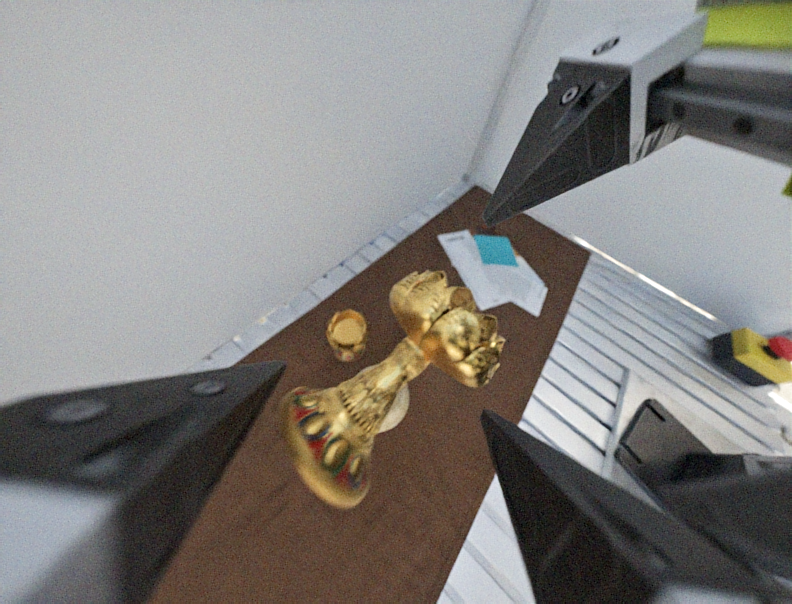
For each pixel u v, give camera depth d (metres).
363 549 0.246
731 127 0.070
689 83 0.079
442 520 0.268
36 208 0.141
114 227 0.173
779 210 0.384
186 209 0.201
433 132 0.417
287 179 0.256
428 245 0.506
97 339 0.209
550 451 0.082
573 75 0.098
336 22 0.202
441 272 0.094
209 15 0.147
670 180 0.442
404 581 0.239
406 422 0.316
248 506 0.251
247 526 0.243
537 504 0.067
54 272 0.163
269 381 0.079
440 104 0.383
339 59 0.222
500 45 0.412
